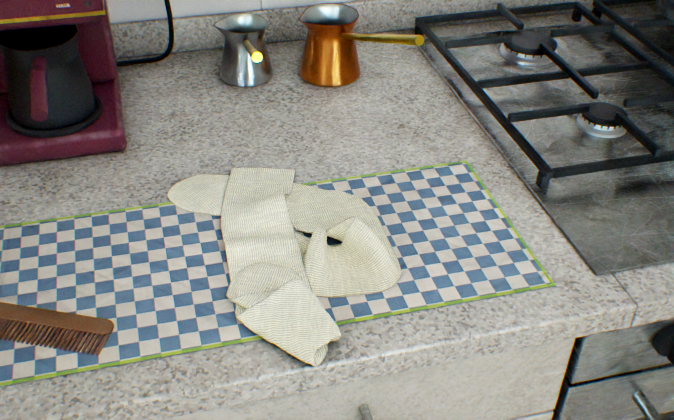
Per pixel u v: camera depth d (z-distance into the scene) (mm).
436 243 795
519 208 845
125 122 968
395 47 1143
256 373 659
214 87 1041
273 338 675
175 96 1020
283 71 1079
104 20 934
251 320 688
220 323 702
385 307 722
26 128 886
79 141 891
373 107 1007
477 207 843
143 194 853
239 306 713
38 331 685
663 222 824
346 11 1050
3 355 668
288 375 663
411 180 880
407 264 769
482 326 707
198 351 677
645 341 812
